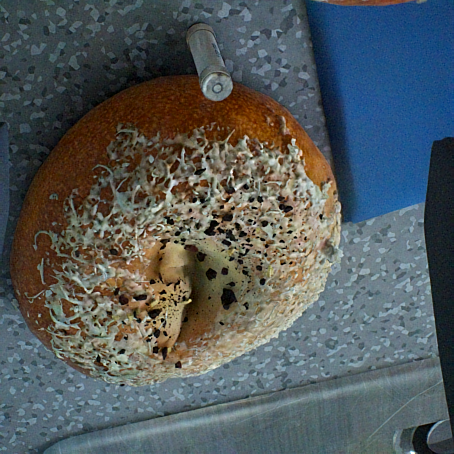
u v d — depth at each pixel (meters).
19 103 0.275
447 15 0.279
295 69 0.283
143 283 0.272
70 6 0.260
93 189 0.255
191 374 0.302
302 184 0.267
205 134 0.254
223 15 0.269
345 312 0.345
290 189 0.266
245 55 0.278
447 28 0.281
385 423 0.382
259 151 0.259
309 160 0.270
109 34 0.267
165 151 0.252
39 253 0.267
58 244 0.262
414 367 0.366
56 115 0.279
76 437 0.359
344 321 0.348
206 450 0.373
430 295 0.347
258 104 0.264
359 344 0.356
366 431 0.383
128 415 0.358
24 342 0.328
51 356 0.334
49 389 0.343
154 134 0.253
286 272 0.280
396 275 0.339
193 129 0.253
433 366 0.366
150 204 0.254
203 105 0.256
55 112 0.278
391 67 0.285
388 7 0.274
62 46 0.267
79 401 0.349
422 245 0.332
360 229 0.323
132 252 0.264
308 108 0.292
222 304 0.288
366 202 0.314
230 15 0.270
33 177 0.290
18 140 0.282
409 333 0.357
